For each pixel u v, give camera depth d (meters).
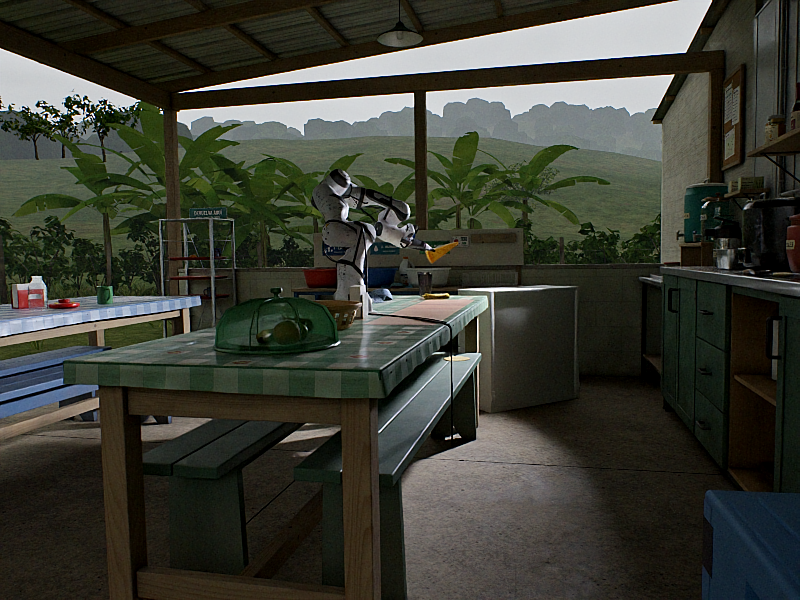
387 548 1.769
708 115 4.829
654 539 2.171
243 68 5.584
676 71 4.796
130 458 1.597
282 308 1.601
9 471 2.967
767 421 2.492
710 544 1.266
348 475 1.448
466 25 5.132
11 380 2.911
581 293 5.068
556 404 4.145
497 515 2.394
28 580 1.948
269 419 1.501
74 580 1.946
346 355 1.530
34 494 2.670
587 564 2.004
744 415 2.509
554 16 4.977
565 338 4.257
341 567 1.805
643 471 2.849
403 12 4.922
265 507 2.511
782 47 3.480
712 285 2.707
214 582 1.566
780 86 3.503
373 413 1.455
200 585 1.576
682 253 4.817
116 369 1.487
